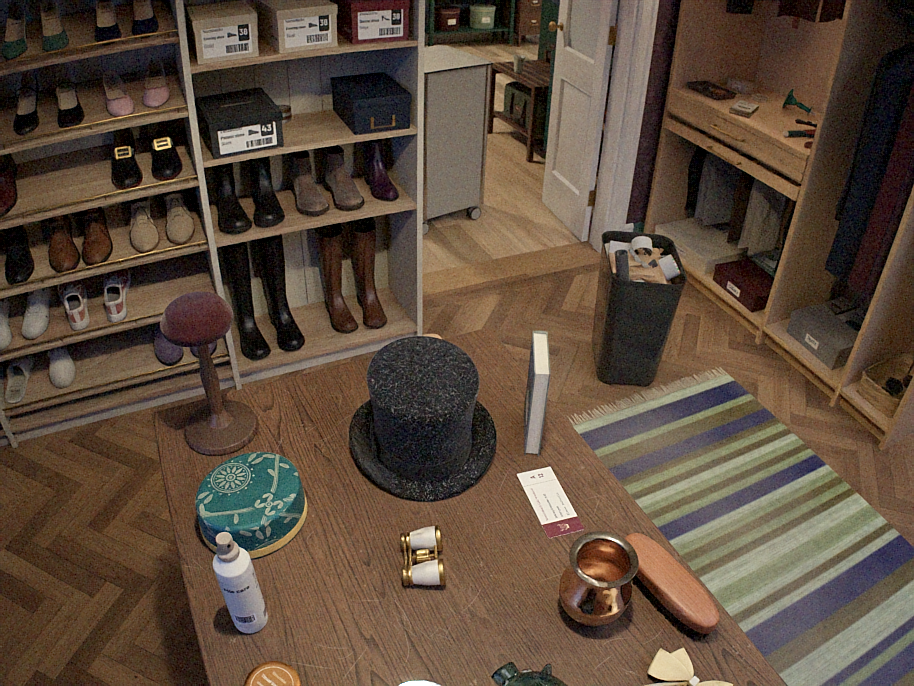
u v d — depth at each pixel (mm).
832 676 1773
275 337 2800
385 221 2938
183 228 2283
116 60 2092
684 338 3071
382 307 2999
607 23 3034
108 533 2082
